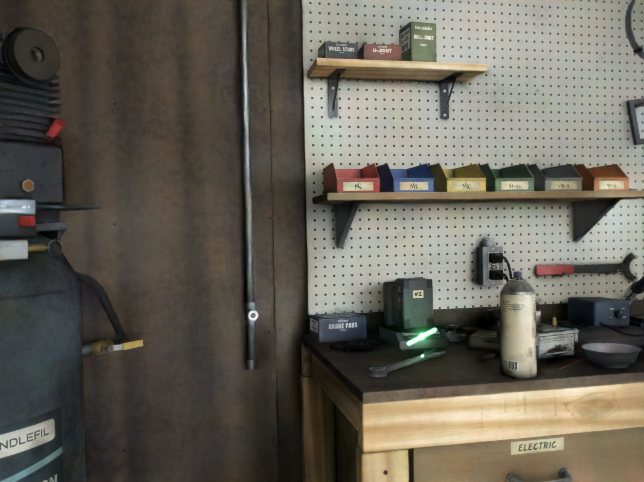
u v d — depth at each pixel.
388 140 1.750
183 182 1.665
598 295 1.893
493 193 1.575
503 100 1.818
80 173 1.612
